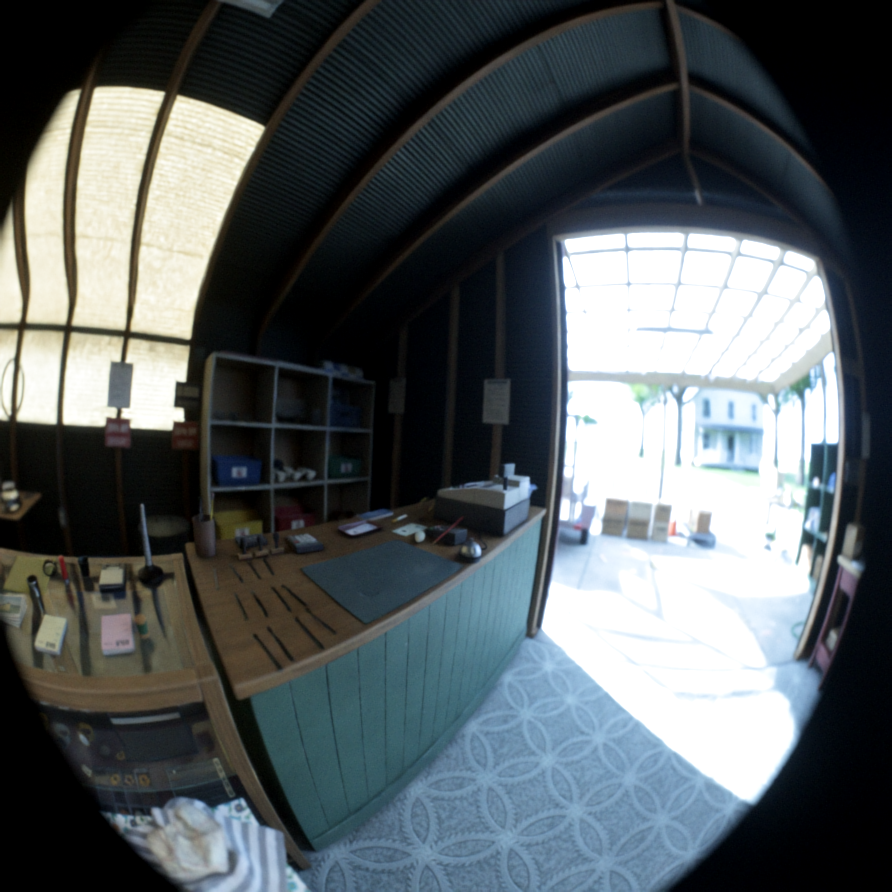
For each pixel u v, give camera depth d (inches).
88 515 39.51
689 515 134.80
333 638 20.30
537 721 43.06
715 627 49.26
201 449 68.36
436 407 102.34
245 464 69.82
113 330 45.87
